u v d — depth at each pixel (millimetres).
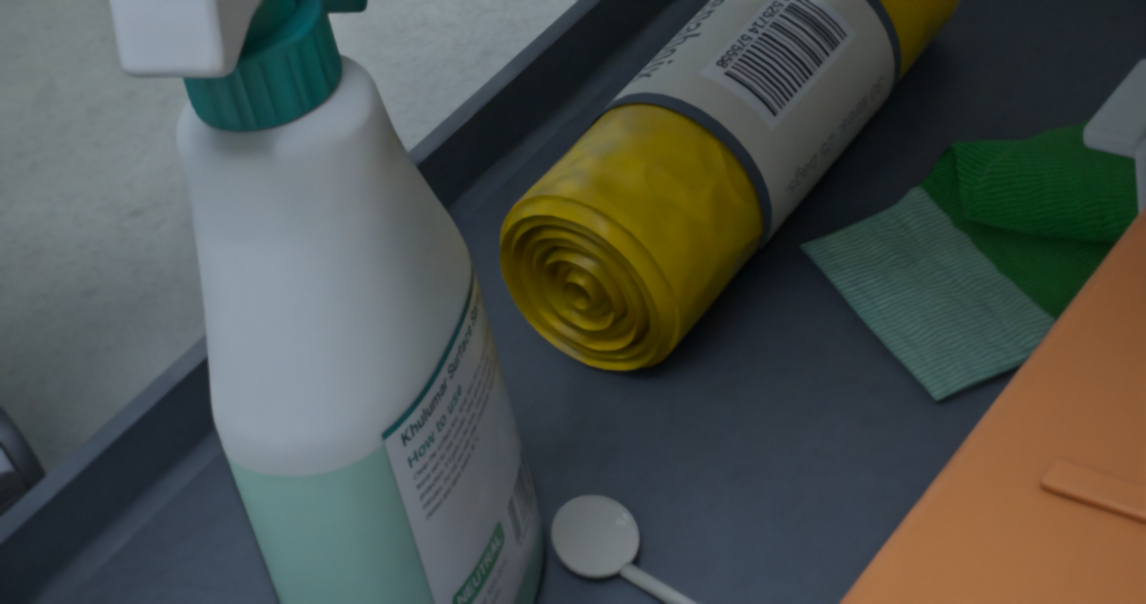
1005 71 799
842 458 655
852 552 625
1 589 651
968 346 679
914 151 770
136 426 683
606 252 672
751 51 722
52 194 1282
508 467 607
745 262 714
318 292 530
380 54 1343
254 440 540
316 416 535
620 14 845
